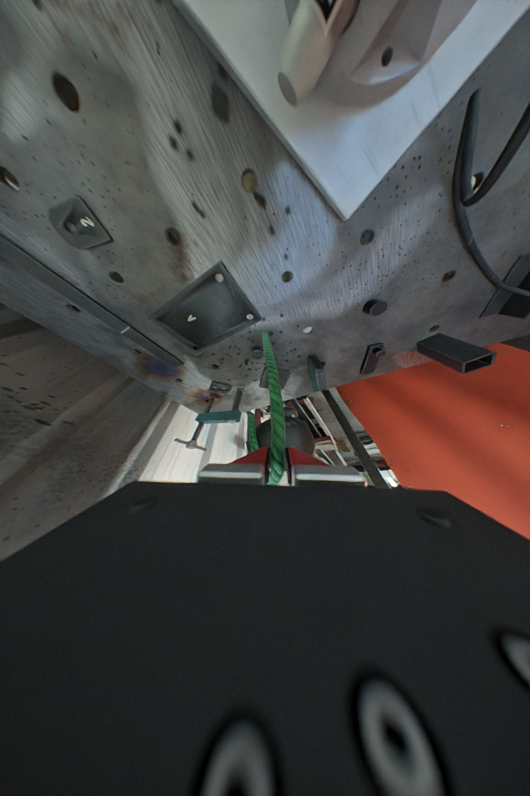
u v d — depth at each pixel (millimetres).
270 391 140
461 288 249
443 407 410
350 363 360
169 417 581
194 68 123
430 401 434
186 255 207
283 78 102
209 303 247
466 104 138
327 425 2289
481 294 257
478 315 284
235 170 159
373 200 177
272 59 116
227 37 110
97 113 135
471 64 119
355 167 152
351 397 550
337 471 71
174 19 111
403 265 224
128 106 133
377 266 223
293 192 171
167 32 114
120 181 161
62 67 121
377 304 242
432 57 117
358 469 2240
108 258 206
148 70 123
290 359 345
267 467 96
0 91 127
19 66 120
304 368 367
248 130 143
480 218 191
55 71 122
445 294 255
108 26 112
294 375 383
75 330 278
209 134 144
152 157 152
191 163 155
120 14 109
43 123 137
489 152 156
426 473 333
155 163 154
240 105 134
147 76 124
